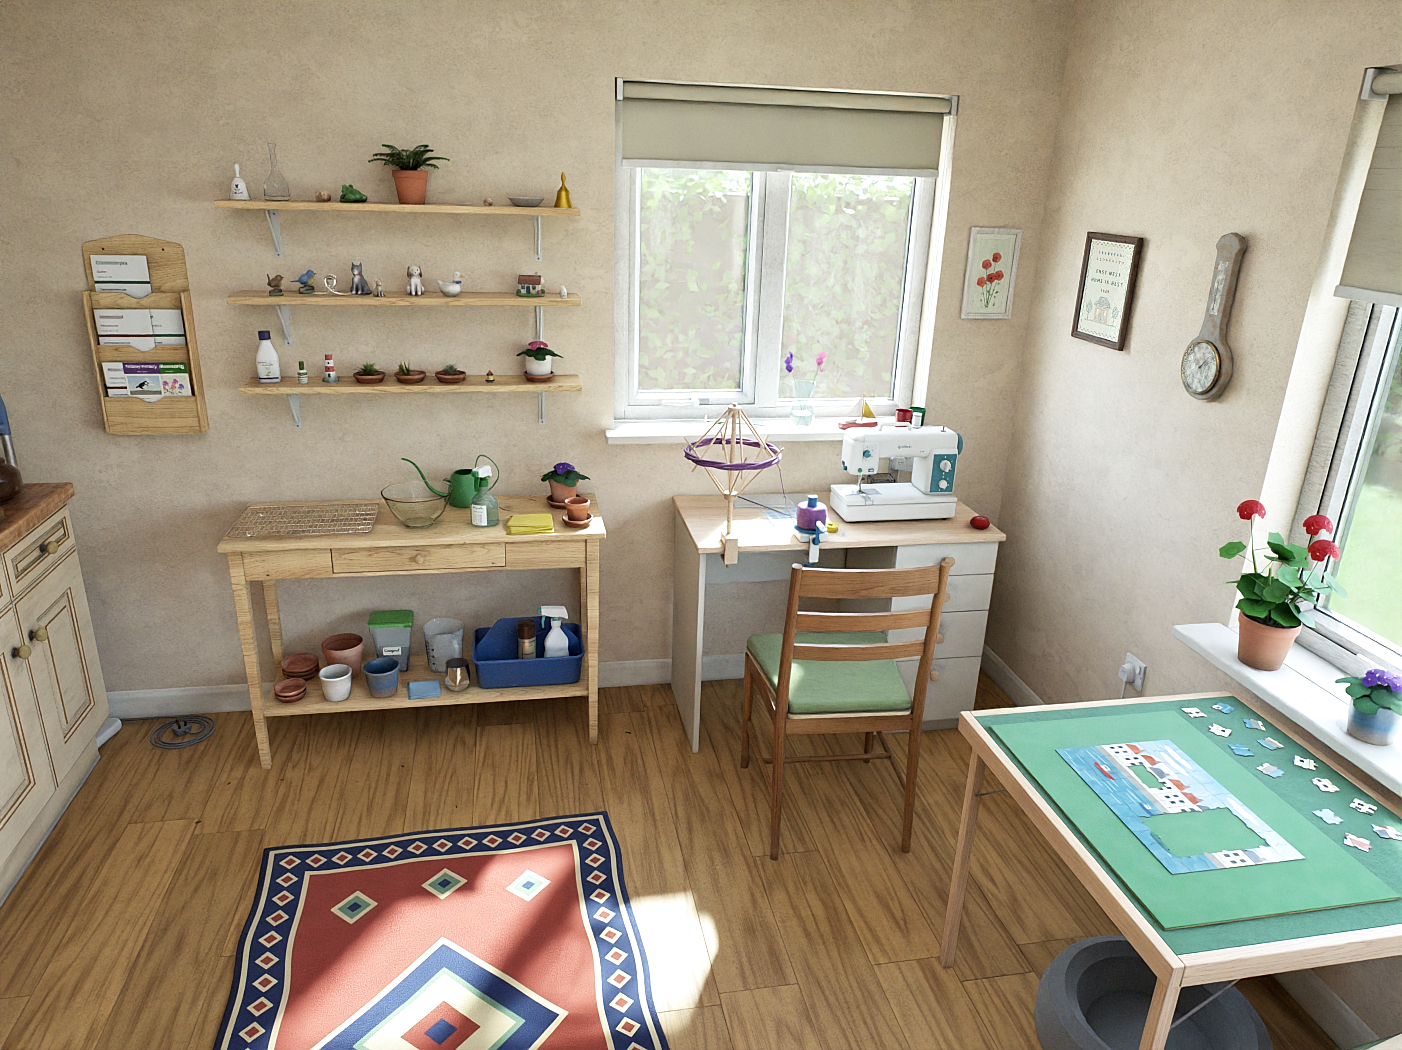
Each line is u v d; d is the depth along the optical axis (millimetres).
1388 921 1553
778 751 2587
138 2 2557
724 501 3271
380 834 2720
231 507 3063
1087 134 2970
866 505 3089
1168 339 2638
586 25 2777
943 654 3184
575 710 3376
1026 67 3050
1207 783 1887
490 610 3351
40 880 2500
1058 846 1750
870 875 2627
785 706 2546
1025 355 3376
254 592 3173
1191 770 1927
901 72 2985
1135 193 2754
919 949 2380
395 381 2938
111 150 2663
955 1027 2163
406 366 3014
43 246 2713
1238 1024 2042
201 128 2686
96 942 2310
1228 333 2416
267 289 2862
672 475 3304
